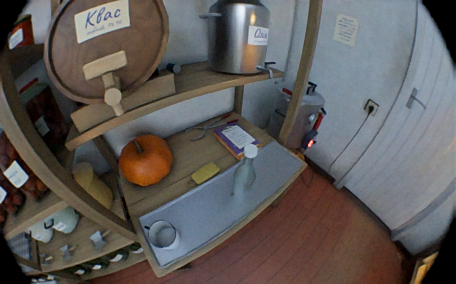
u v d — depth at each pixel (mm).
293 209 937
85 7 77
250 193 524
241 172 597
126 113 271
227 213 464
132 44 172
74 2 57
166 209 459
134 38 167
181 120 761
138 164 442
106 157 526
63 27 70
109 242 349
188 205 479
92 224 379
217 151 687
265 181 565
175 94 331
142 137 534
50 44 67
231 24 337
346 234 709
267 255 701
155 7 152
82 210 194
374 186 757
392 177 593
